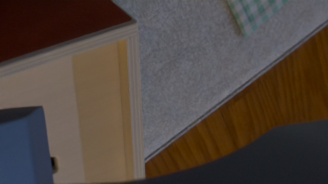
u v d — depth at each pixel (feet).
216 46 1.960
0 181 0.574
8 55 1.290
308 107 5.432
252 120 5.155
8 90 1.349
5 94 1.350
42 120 0.683
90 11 1.414
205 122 4.903
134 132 1.520
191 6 1.842
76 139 1.498
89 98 1.463
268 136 0.511
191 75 1.965
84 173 1.558
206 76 1.998
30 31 1.357
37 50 1.302
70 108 1.450
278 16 2.032
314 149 0.484
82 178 1.562
